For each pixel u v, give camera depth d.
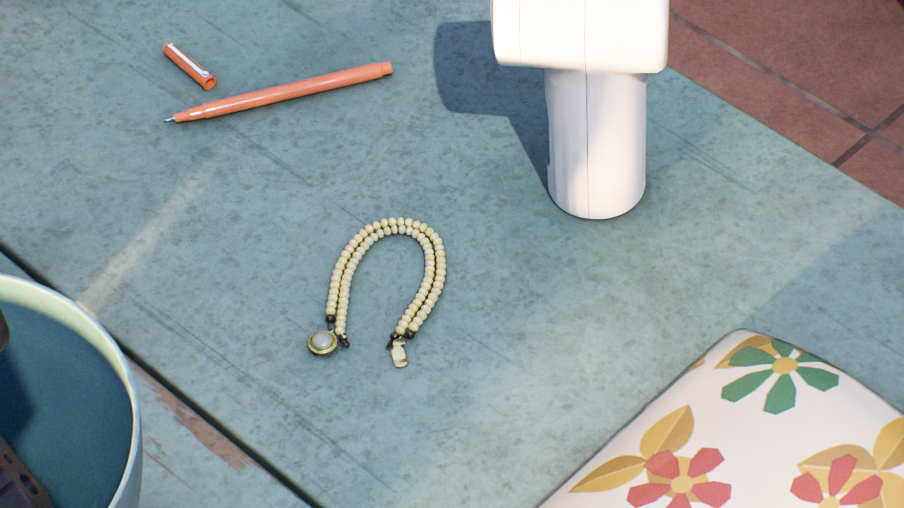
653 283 1.093
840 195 1.128
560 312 1.083
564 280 1.097
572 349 1.067
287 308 1.092
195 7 1.244
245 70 1.208
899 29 2.302
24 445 0.993
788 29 2.309
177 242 1.124
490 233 1.120
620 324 1.077
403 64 1.206
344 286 1.094
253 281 1.105
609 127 1.077
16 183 1.157
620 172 1.101
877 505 0.982
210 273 1.109
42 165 1.165
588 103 1.065
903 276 1.090
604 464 0.999
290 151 1.165
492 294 1.093
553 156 1.107
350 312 1.089
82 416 0.969
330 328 1.079
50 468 0.990
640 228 1.118
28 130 1.183
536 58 1.042
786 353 1.031
